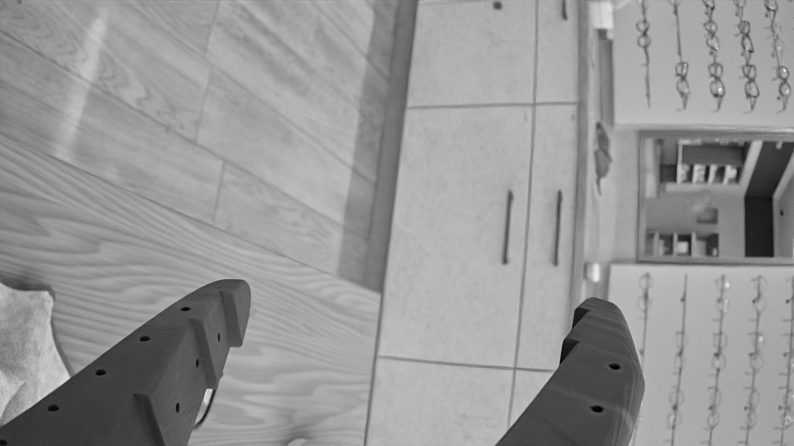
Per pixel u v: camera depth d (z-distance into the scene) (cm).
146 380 8.6
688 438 208.6
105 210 32.4
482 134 230.0
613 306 10.5
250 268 44.7
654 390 217.9
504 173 223.6
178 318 10.1
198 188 154.6
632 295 229.6
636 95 246.9
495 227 220.0
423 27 249.9
